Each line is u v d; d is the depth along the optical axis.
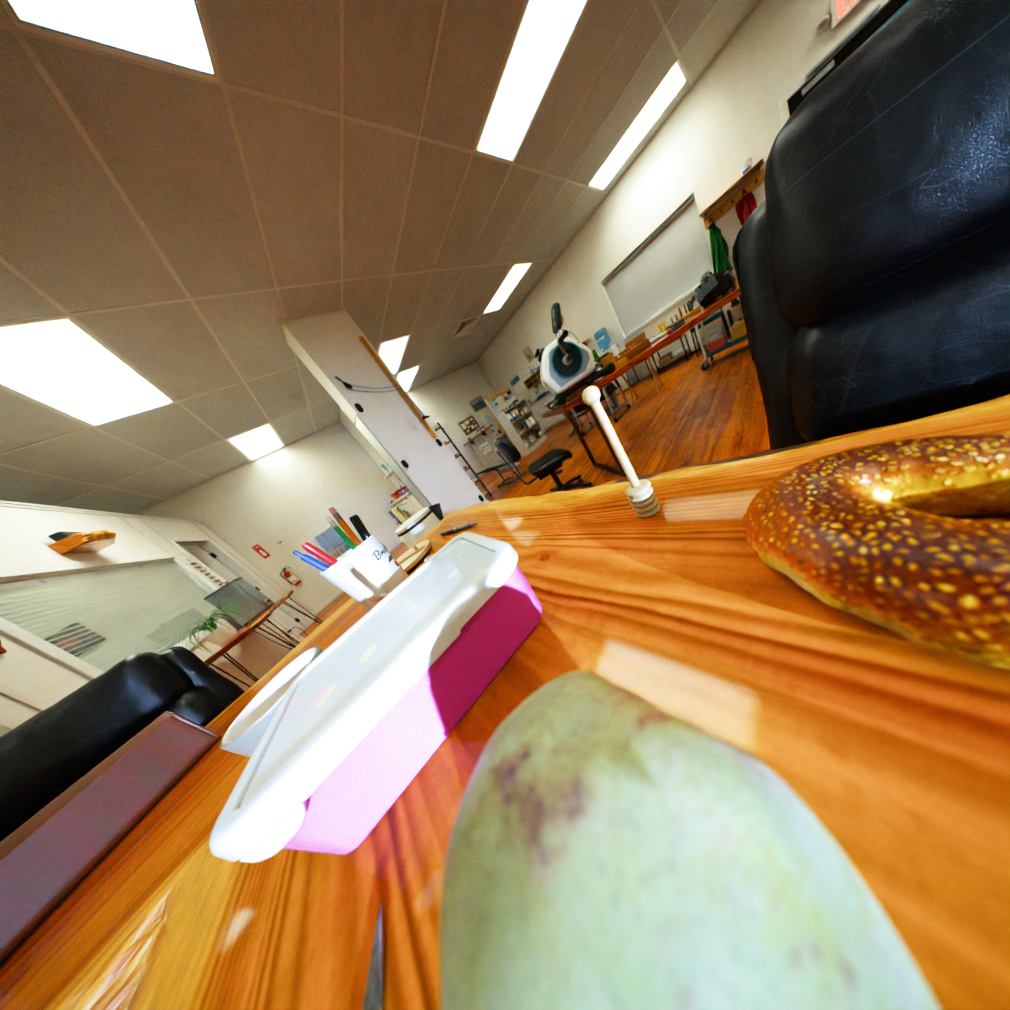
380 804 0.112
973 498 0.077
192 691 0.607
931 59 0.136
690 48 2.370
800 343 0.233
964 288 0.164
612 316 4.817
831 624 0.082
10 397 1.551
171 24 0.909
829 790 0.058
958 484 0.078
